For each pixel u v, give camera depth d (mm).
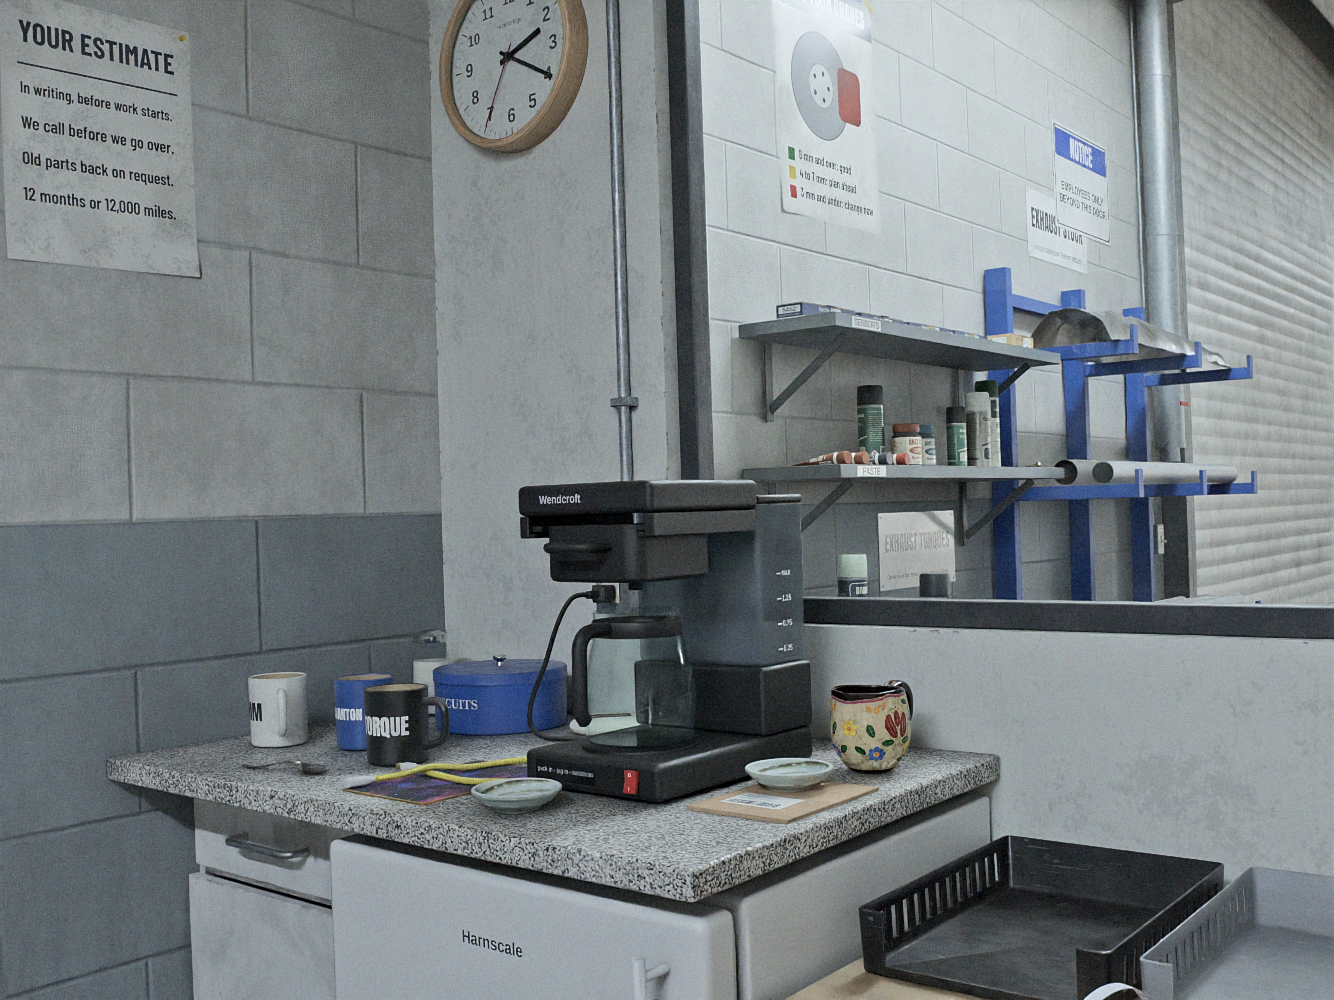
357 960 1483
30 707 1707
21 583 1704
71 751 1748
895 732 1504
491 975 1344
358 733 1780
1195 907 1326
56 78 1756
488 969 1347
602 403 2031
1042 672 1588
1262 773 1428
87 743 1766
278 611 2008
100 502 1792
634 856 1193
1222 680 1455
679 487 1427
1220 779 1457
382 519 2168
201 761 1736
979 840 1592
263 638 1985
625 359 1981
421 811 1403
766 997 1241
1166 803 1495
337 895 1504
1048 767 1584
